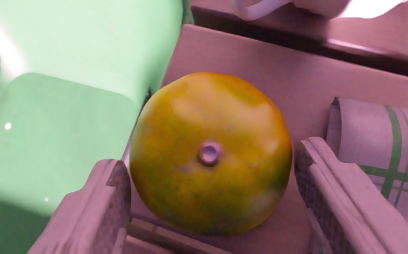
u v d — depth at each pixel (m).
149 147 0.116
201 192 0.109
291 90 0.179
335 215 0.087
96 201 0.101
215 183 0.108
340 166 0.103
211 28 0.216
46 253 0.081
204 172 0.110
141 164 0.120
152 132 0.117
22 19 0.582
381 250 0.072
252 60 0.186
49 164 0.604
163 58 0.480
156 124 0.117
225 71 0.186
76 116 0.624
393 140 0.142
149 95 0.567
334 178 0.098
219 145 0.111
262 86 0.181
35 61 0.649
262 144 0.114
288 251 0.157
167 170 0.112
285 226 0.160
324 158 0.109
